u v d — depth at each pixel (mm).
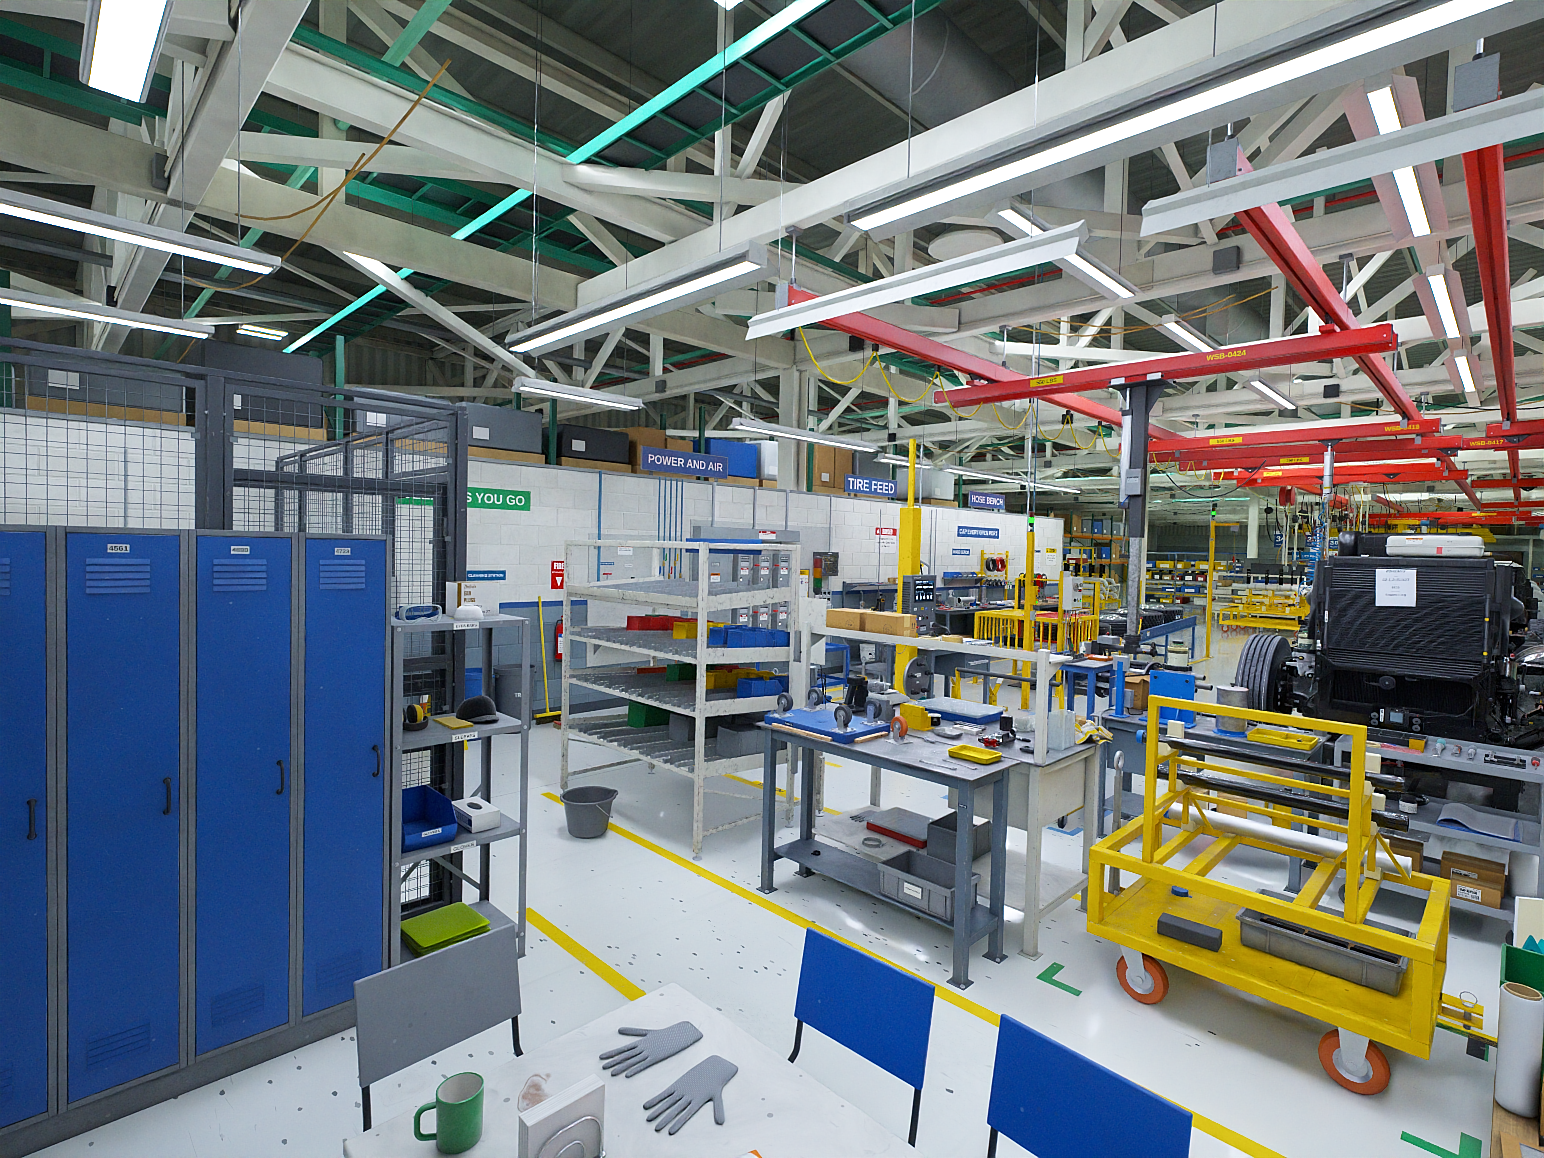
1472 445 10741
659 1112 1444
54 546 2184
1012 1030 1668
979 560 13967
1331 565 5499
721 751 4784
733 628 5043
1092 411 10179
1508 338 6358
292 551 2606
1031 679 5100
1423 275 6452
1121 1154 1469
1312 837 3112
